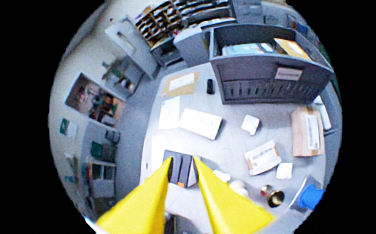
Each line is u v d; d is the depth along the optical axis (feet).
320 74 0.340
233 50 1.277
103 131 6.566
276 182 0.817
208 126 1.464
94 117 7.712
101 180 4.202
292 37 0.696
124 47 4.428
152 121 2.164
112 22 3.088
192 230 0.905
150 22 4.376
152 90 7.523
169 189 1.379
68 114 2.830
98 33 3.260
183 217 1.074
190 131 1.660
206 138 1.501
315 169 0.489
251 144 1.192
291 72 0.616
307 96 0.795
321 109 0.970
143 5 2.817
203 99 1.810
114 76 7.567
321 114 0.967
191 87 2.058
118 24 3.044
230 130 1.396
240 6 2.493
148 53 6.809
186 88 2.109
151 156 1.794
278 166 0.874
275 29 0.793
